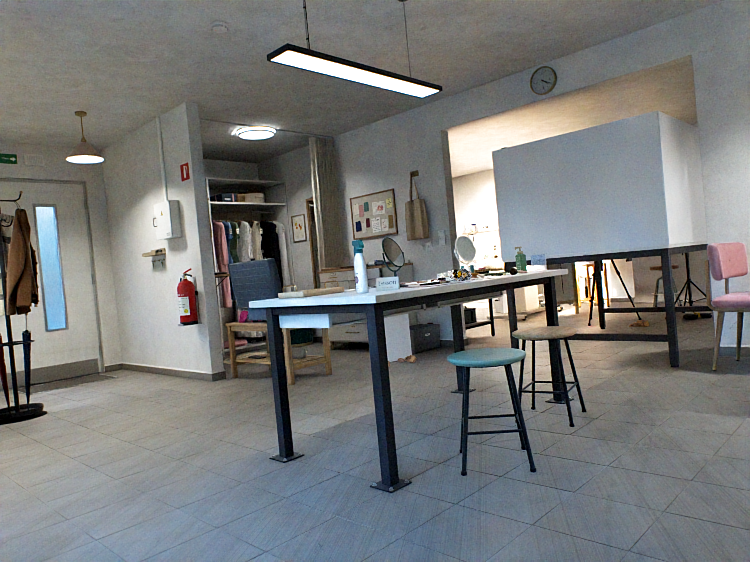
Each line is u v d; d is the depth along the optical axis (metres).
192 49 3.936
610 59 4.505
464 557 1.643
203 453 2.904
